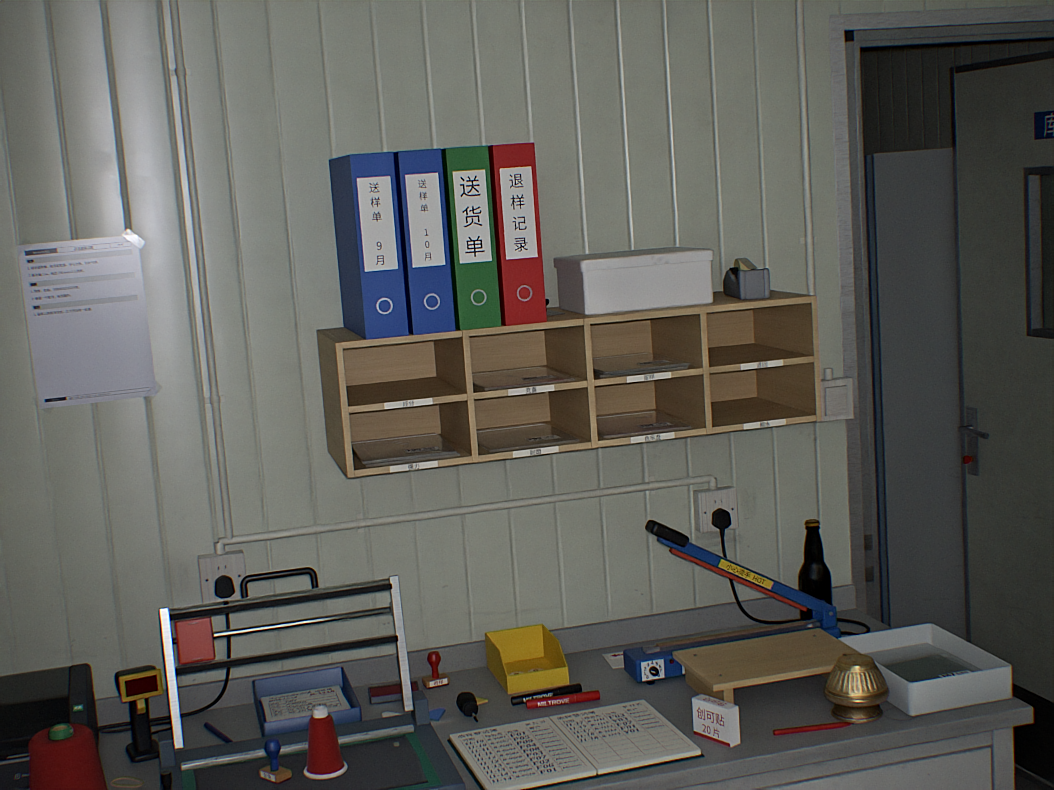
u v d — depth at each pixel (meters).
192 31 2.615
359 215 2.454
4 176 2.563
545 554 2.914
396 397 2.559
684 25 2.851
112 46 2.583
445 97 2.748
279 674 2.767
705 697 2.438
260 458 2.743
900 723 2.434
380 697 2.707
